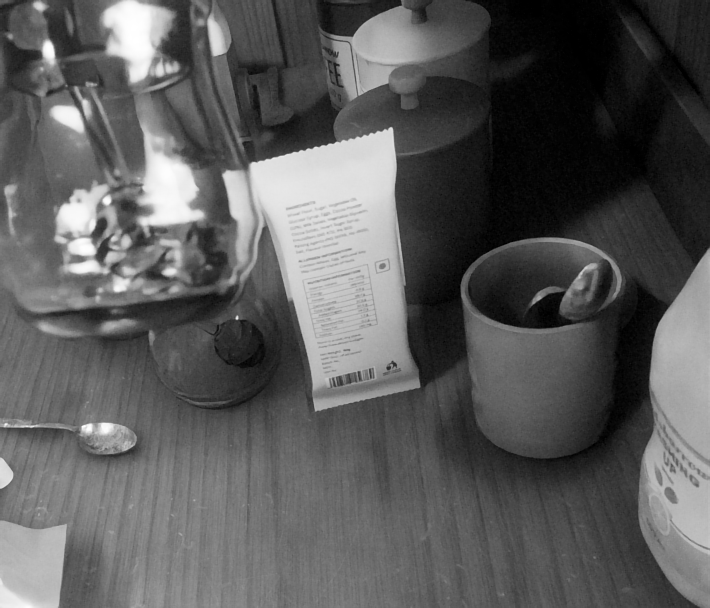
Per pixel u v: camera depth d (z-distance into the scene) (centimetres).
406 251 63.3
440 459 55.3
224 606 50.6
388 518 52.8
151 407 63.9
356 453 57.0
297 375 63.4
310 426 59.5
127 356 68.7
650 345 58.9
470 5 72.0
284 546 52.8
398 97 62.6
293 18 102.8
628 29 71.6
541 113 82.8
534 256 53.3
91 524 57.0
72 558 55.3
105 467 60.4
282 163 48.0
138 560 54.1
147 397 64.8
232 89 68.3
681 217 64.8
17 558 50.8
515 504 51.8
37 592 50.5
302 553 52.1
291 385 62.8
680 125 62.6
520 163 77.5
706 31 60.9
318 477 56.1
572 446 52.7
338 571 50.8
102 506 57.9
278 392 62.5
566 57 89.5
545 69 88.6
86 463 61.1
